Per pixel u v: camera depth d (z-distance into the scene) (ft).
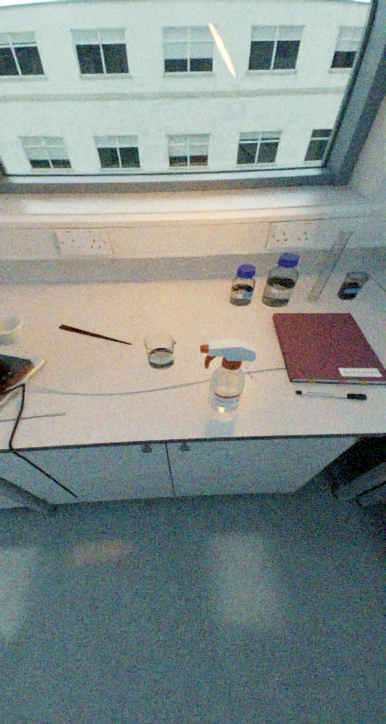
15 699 3.067
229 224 2.944
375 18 2.599
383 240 3.185
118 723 2.943
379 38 2.599
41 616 3.549
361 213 2.935
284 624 3.466
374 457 4.854
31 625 3.496
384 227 3.069
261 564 3.854
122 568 3.846
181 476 3.355
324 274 3.654
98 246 3.047
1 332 2.871
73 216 2.955
